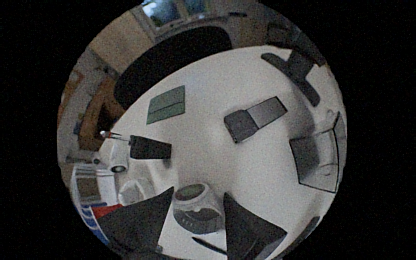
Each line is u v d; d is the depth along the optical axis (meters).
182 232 0.086
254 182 0.087
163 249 0.074
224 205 0.075
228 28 0.807
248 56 0.140
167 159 0.124
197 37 0.135
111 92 0.709
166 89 0.168
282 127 0.091
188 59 0.194
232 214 0.053
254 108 0.100
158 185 0.118
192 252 0.066
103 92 0.564
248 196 0.084
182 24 0.598
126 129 0.179
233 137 0.103
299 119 0.083
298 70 0.067
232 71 0.136
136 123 0.169
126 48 0.485
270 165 0.086
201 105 0.132
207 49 0.172
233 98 0.121
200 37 0.136
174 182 0.113
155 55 0.152
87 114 0.344
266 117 0.093
